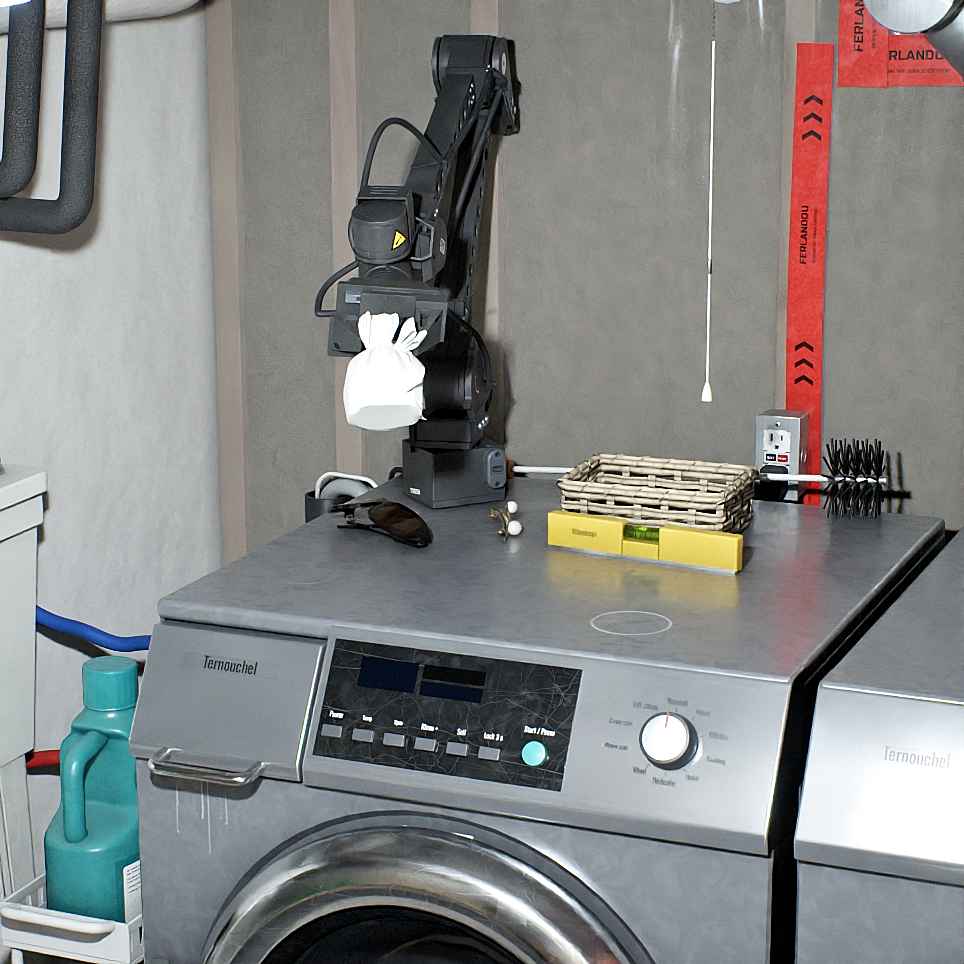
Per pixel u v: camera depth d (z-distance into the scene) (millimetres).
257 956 2469
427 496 2929
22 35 2539
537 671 2391
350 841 2421
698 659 2356
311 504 3240
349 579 2628
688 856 2322
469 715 2403
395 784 2413
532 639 2419
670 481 2872
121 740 2709
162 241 3198
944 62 2874
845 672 2315
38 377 2958
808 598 2553
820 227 2976
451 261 2950
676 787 2311
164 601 2558
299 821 2486
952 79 2874
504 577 2634
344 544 2766
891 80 2903
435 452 2918
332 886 2409
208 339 3334
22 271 2906
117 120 3070
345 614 2504
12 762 2865
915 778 2235
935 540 2829
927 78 2885
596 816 2334
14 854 2882
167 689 2528
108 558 3145
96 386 3081
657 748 2304
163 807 2549
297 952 2478
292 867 2442
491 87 2923
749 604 2533
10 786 2864
